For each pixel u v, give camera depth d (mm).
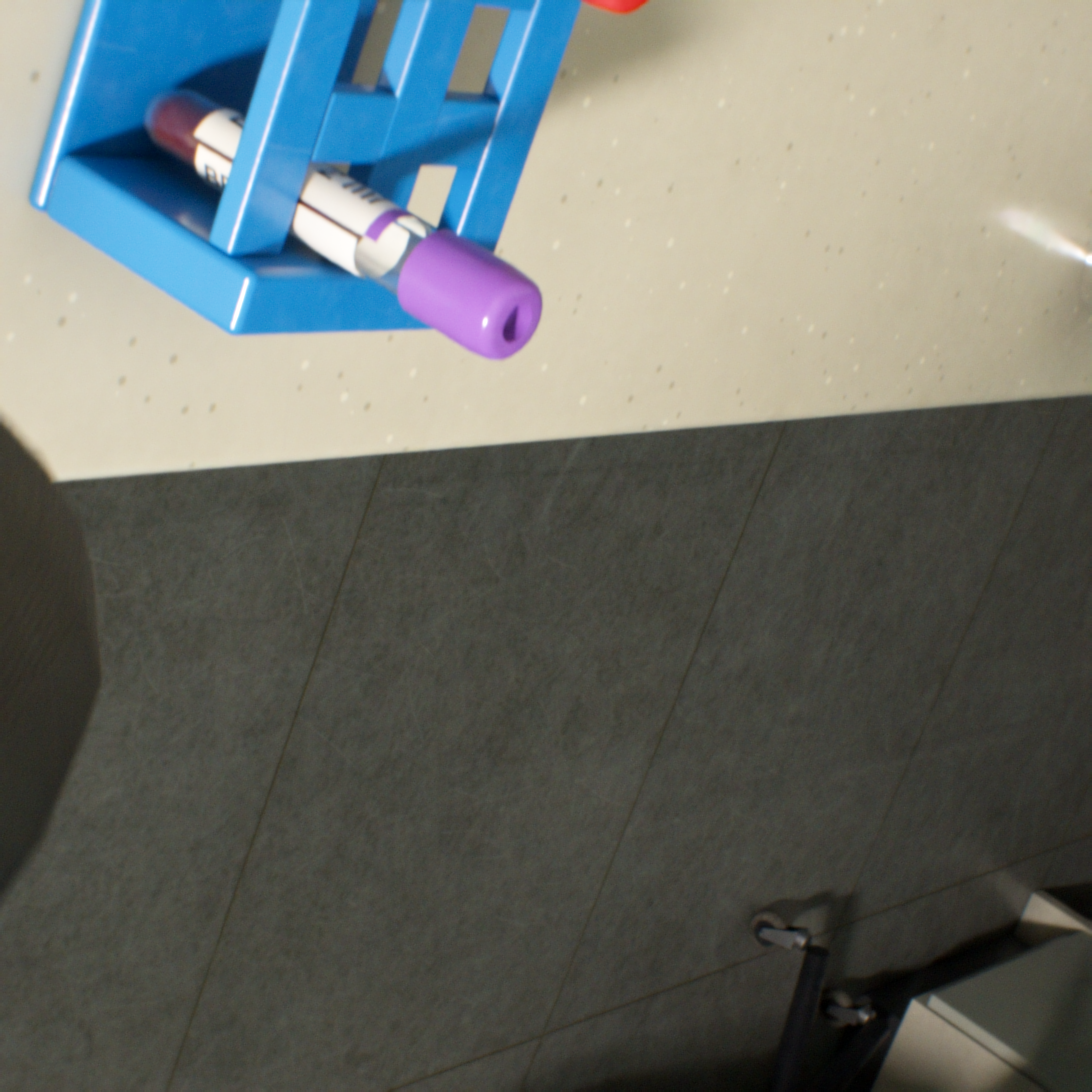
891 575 3030
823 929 3373
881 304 750
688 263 667
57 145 485
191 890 2300
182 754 2197
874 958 3548
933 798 3436
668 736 2815
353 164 482
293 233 476
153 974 2318
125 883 2224
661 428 697
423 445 621
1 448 95
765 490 2718
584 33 591
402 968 2633
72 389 524
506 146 504
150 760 2169
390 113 475
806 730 3059
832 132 688
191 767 2215
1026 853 3788
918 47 699
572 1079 3039
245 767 2272
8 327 504
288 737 2299
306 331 477
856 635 3037
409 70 473
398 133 479
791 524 2794
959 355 801
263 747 2278
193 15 493
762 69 650
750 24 637
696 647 2768
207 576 2110
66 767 96
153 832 2219
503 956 2776
